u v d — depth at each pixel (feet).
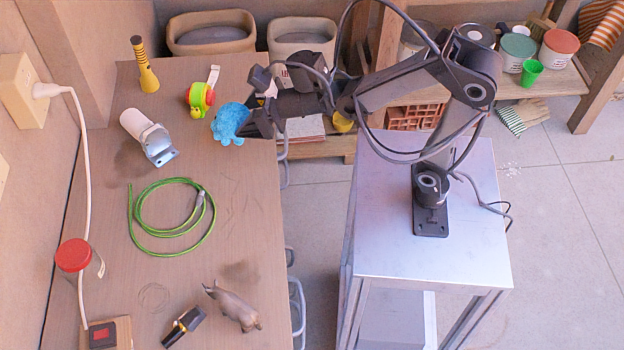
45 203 3.293
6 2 2.957
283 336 3.081
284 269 3.339
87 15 3.710
